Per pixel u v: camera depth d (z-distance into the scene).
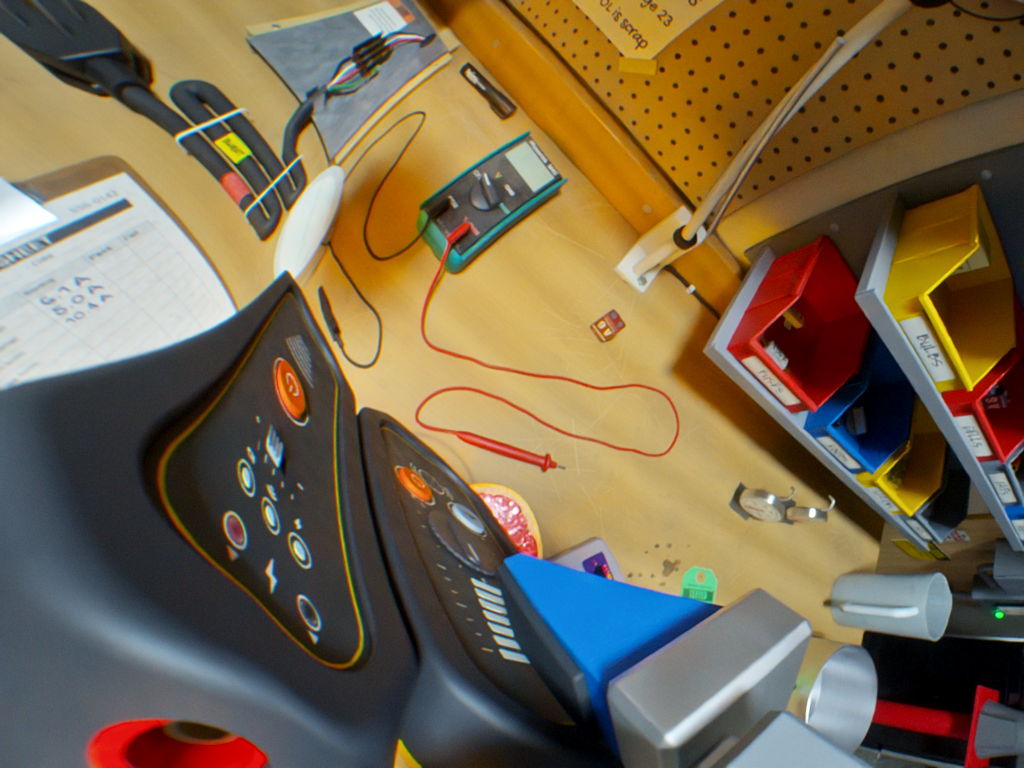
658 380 0.526
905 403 0.660
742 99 0.342
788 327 0.532
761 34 0.278
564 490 0.405
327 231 0.097
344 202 0.118
